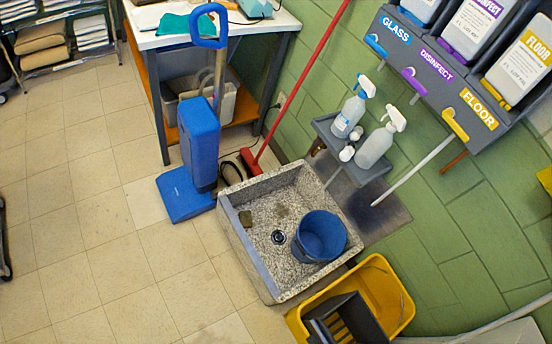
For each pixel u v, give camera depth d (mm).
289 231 1474
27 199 1184
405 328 1185
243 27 990
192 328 1113
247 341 1140
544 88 445
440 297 942
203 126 952
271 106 1630
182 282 1222
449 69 549
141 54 1669
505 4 392
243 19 1029
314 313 921
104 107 1662
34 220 1142
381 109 949
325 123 1047
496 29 447
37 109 1505
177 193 1395
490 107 494
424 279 1001
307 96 1301
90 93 1697
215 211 1474
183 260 1283
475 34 480
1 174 1195
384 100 923
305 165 1472
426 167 859
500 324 558
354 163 969
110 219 1286
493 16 426
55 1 1247
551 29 331
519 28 445
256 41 1516
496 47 464
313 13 1052
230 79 1501
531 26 365
